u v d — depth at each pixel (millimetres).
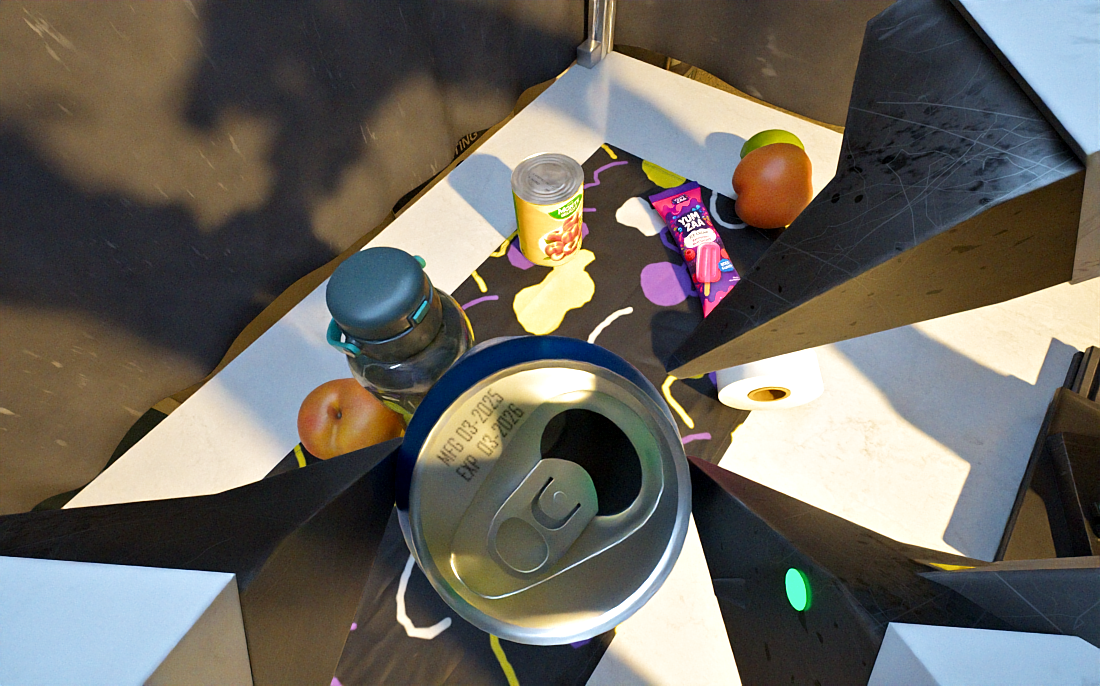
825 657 54
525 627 91
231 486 460
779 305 77
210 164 428
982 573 51
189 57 366
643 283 533
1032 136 54
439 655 379
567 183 478
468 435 89
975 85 60
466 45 577
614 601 93
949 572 53
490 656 376
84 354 424
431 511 89
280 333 542
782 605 64
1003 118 57
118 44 337
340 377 508
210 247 470
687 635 372
